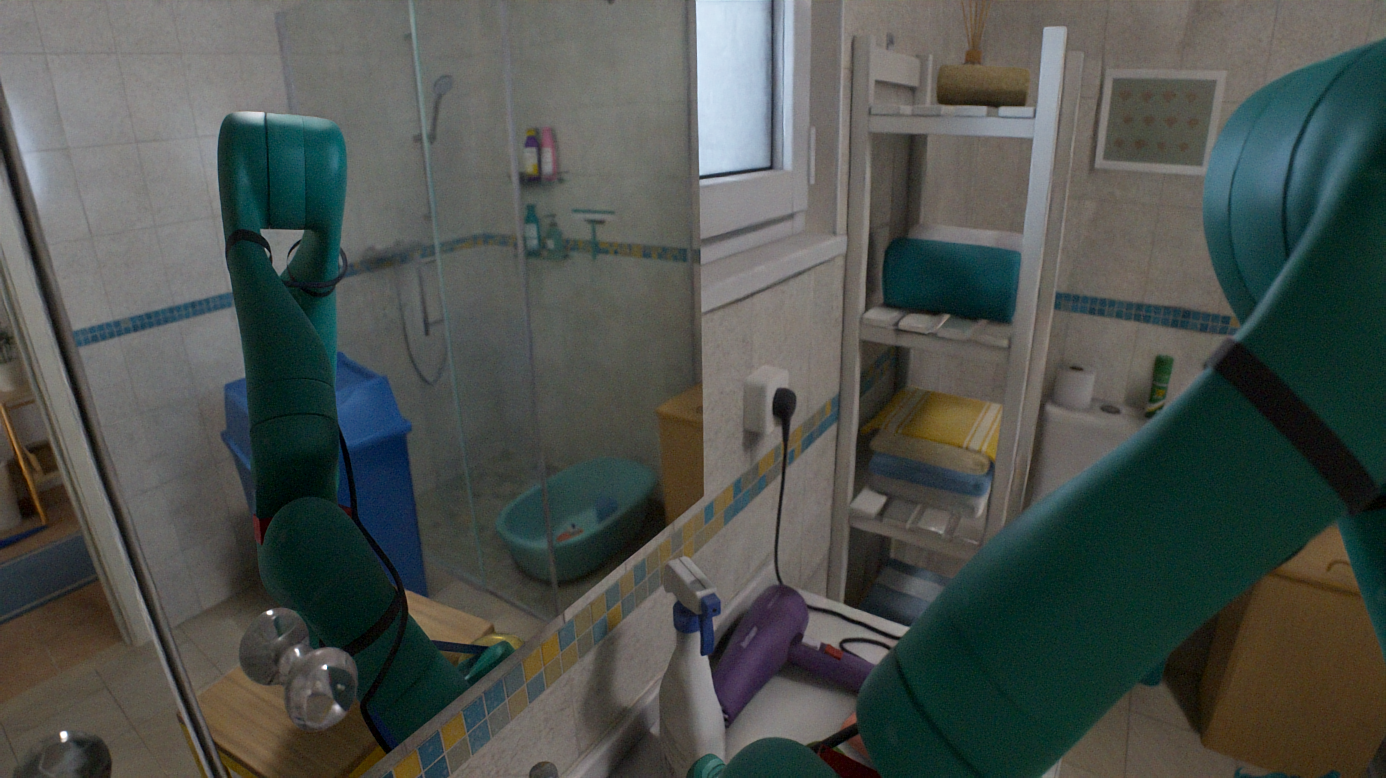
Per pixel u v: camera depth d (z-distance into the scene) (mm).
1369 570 238
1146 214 1800
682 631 704
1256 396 176
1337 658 1541
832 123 1083
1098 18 1720
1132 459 201
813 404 1181
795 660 928
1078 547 209
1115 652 205
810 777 272
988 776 224
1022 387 1081
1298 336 170
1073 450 1946
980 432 1293
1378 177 157
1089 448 1917
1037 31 1815
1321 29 1455
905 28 1275
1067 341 2027
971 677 225
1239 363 178
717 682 858
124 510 226
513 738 668
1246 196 210
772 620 930
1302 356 170
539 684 689
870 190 1247
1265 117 207
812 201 1145
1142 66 1696
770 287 967
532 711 686
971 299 1150
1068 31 1771
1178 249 1778
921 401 1441
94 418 213
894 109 1064
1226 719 1748
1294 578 1551
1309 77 196
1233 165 218
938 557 2504
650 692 865
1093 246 1905
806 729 861
